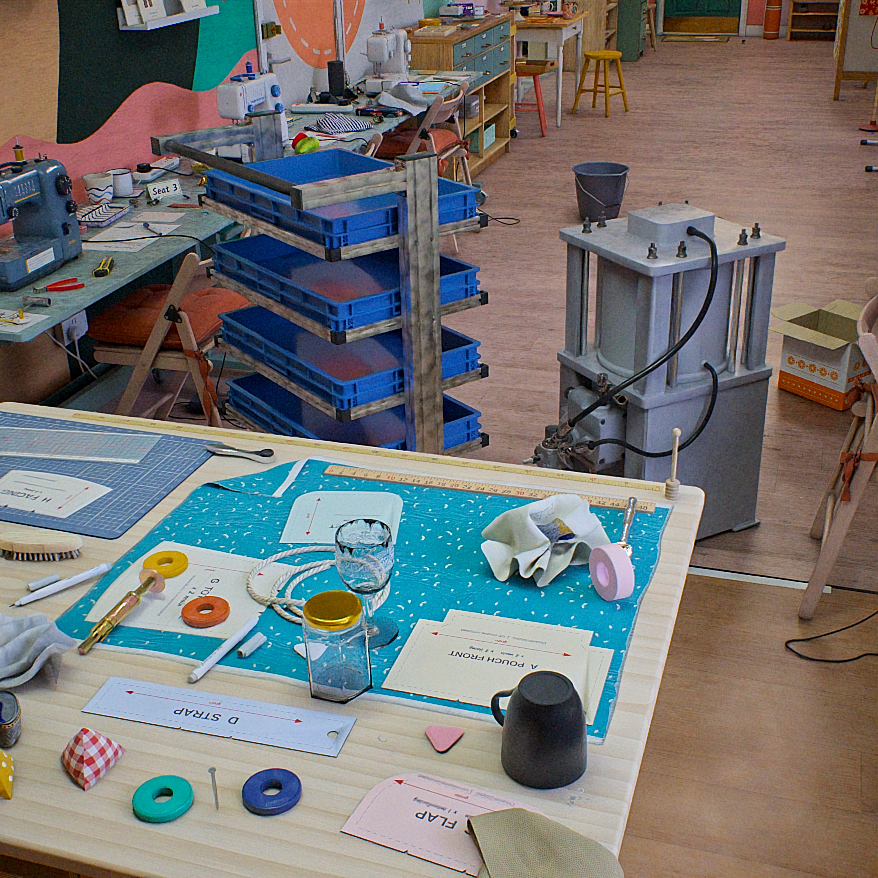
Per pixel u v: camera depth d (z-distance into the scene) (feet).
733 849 7.524
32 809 3.805
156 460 6.048
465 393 14.196
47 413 6.639
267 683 4.371
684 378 10.219
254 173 8.086
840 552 10.729
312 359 9.457
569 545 5.079
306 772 3.932
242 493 5.719
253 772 3.938
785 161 24.845
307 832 3.686
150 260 11.165
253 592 4.880
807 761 8.244
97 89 13.623
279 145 9.715
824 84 33.340
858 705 8.778
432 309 8.513
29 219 10.907
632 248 9.918
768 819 7.753
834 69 35.709
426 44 21.546
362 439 9.489
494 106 25.551
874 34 30.120
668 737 8.505
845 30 30.258
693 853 7.501
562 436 10.366
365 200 9.204
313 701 4.269
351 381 8.491
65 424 6.475
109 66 13.797
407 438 8.912
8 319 9.746
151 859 3.599
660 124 28.720
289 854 3.604
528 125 28.991
